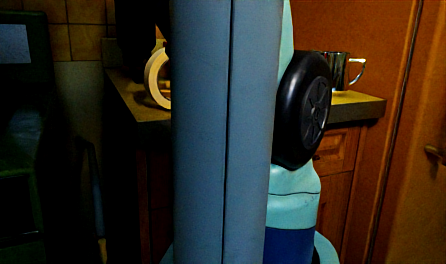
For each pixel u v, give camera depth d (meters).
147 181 0.611
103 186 1.165
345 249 0.882
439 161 0.750
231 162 0.146
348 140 0.765
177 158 0.156
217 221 0.155
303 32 0.992
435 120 0.699
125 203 0.806
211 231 0.157
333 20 0.873
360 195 0.844
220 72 0.133
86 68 1.031
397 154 0.733
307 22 0.970
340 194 0.809
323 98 0.327
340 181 0.795
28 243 0.452
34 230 0.454
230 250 0.160
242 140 0.144
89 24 1.001
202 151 0.145
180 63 0.140
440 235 0.849
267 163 0.160
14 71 0.881
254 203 0.158
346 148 0.770
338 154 0.775
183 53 0.138
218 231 0.156
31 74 0.899
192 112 0.142
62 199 0.798
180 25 0.136
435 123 0.702
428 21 0.640
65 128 1.057
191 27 0.132
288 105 0.277
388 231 0.775
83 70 1.029
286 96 0.277
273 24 0.136
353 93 0.777
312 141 0.327
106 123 1.105
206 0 0.126
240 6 0.126
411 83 0.685
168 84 0.739
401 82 0.716
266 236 0.320
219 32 0.129
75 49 1.004
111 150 1.068
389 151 0.768
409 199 0.746
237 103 0.138
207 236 0.158
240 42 0.130
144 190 0.592
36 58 0.893
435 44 0.635
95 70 1.043
